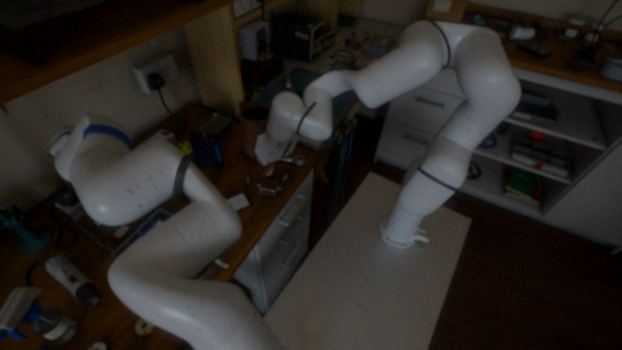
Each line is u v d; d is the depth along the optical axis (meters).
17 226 0.744
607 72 1.238
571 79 1.261
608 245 1.738
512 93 0.502
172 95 1.175
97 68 0.888
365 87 0.589
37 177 0.853
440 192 0.643
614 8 1.449
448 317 1.434
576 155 1.631
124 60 0.952
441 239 0.961
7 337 0.644
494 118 0.553
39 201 0.882
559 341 1.382
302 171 1.020
